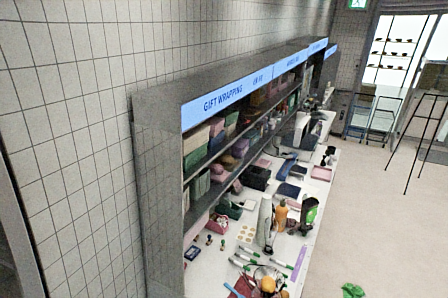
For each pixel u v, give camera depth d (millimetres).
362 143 5350
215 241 1738
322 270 2683
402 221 3386
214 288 1455
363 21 5086
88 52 900
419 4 4640
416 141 5474
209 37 1531
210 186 1629
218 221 1789
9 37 711
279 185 2326
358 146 5220
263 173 2234
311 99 3305
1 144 752
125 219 1250
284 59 2094
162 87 1176
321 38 3462
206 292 1434
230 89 1349
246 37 1975
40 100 802
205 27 1473
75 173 960
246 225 1875
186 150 1190
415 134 3996
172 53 1275
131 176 1216
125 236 1279
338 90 5531
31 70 765
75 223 1011
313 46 2989
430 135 3922
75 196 983
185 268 1555
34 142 815
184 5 1277
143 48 1108
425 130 3693
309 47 2814
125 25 1006
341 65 5487
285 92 2531
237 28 1815
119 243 1253
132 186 1238
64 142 897
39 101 800
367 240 3070
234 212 1889
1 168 740
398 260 2855
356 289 2486
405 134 4053
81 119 932
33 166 829
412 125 3947
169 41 1238
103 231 1146
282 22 2633
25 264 865
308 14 3489
